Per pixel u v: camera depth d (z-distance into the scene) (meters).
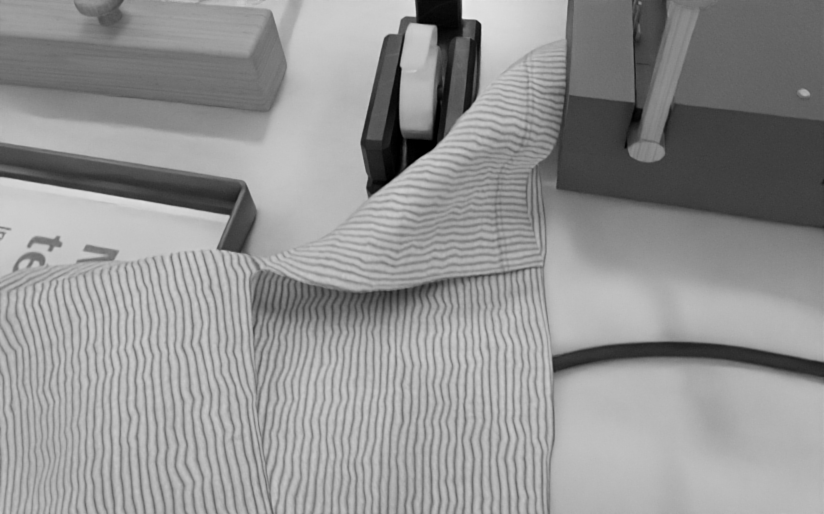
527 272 0.378
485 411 0.326
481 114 0.370
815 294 0.362
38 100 0.501
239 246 0.397
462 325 0.347
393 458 0.315
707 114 0.337
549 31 0.513
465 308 0.357
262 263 0.356
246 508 0.286
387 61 0.425
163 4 0.477
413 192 0.354
